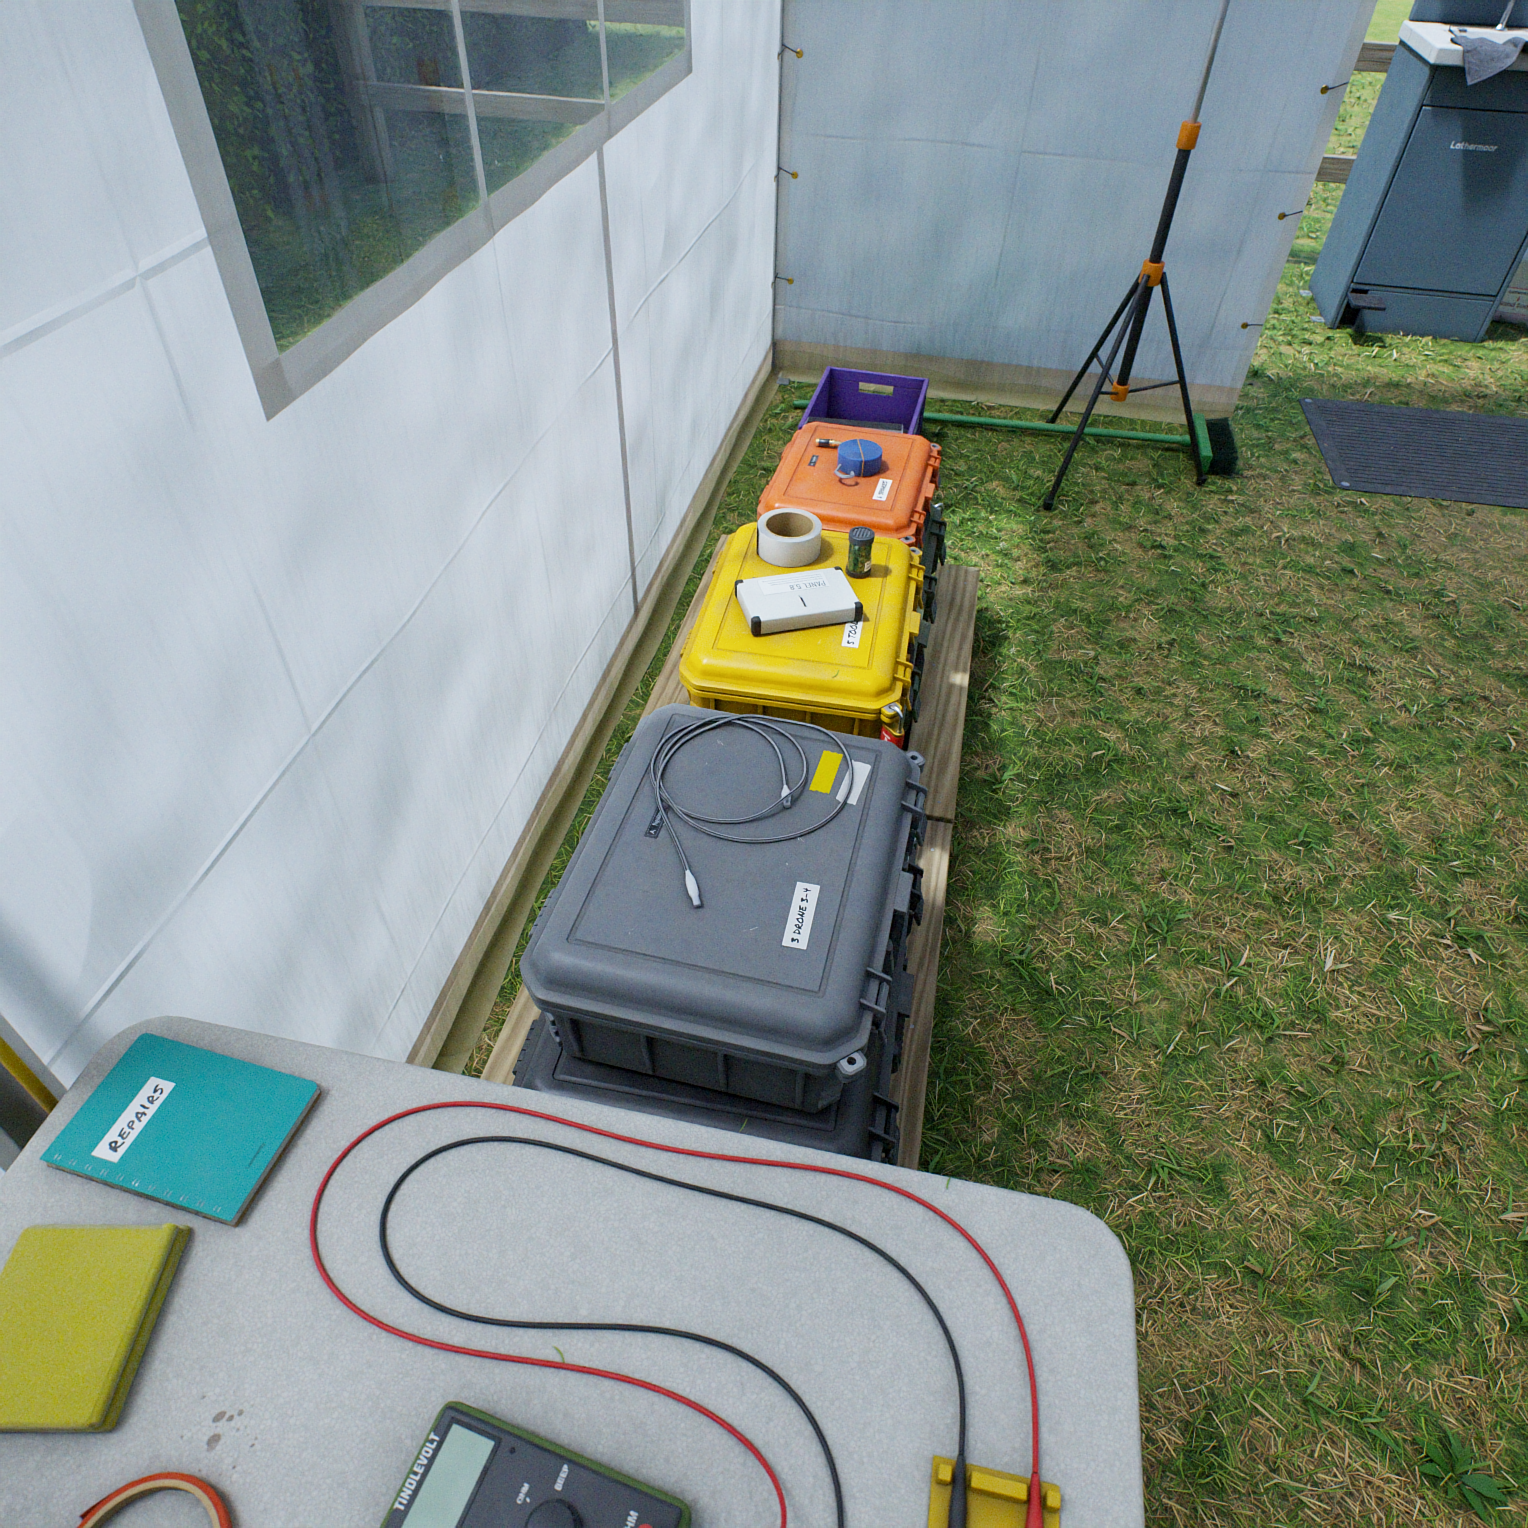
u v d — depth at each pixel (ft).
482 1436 1.905
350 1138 2.417
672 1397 2.043
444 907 4.987
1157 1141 5.027
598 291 5.706
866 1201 2.338
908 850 4.246
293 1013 3.811
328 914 3.948
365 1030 4.389
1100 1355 2.122
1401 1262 4.643
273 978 3.647
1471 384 11.297
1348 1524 3.944
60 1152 2.340
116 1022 2.911
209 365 2.865
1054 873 6.228
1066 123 9.067
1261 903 6.097
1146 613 8.162
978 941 5.856
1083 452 10.053
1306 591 8.430
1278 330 12.354
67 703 2.569
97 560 2.594
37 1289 2.106
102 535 2.598
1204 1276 4.581
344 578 3.694
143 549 2.741
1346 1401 4.242
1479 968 5.799
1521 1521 3.963
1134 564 8.660
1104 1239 2.289
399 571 4.059
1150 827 6.515
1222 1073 5.297
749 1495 1.938
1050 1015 5.445
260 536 3.198
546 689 5.882
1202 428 10.014
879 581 5.473
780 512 5.645
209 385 2.876
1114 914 5.944
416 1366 2.080
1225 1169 4.934
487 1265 2.222
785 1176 2.375
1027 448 10.086
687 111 6.763
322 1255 2.229
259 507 3.172
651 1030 3.456
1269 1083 5.262
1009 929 5.921
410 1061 4.868
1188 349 10.112
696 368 8.013
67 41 2.273
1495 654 7.813
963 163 9.436
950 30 8.790
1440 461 10.044
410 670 4.275
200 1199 2.272
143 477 2.700
